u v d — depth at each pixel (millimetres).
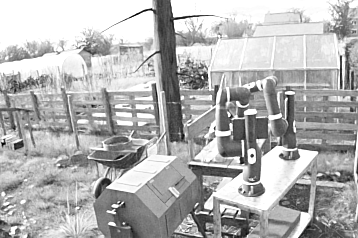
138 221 1977
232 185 2365
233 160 2911
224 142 2217
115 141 4375
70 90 11143
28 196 4207
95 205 2122
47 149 6170
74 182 4661
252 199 2123
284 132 2567
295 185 3877
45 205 3838
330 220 3036
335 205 3293
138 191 1951
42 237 3241
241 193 2206
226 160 2928
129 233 1931
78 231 3275
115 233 1989
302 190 3722
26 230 3338
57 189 4429
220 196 2217
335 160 4365
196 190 2435
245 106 2275
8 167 5343
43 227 3433
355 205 3187
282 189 2208
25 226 3434
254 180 2163
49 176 4903
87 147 6003
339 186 3683
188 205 2302
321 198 3495
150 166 2317
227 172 2824
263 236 2030
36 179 4816
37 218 3635
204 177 4478
